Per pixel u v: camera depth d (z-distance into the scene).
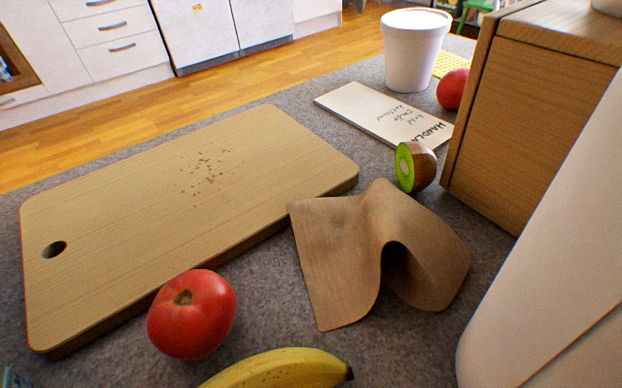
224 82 2.711
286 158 0.398
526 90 0.238
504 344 0.160
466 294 0.274
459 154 0.315
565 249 0.114
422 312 0.265
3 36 2.078
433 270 0.246
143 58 2.603
